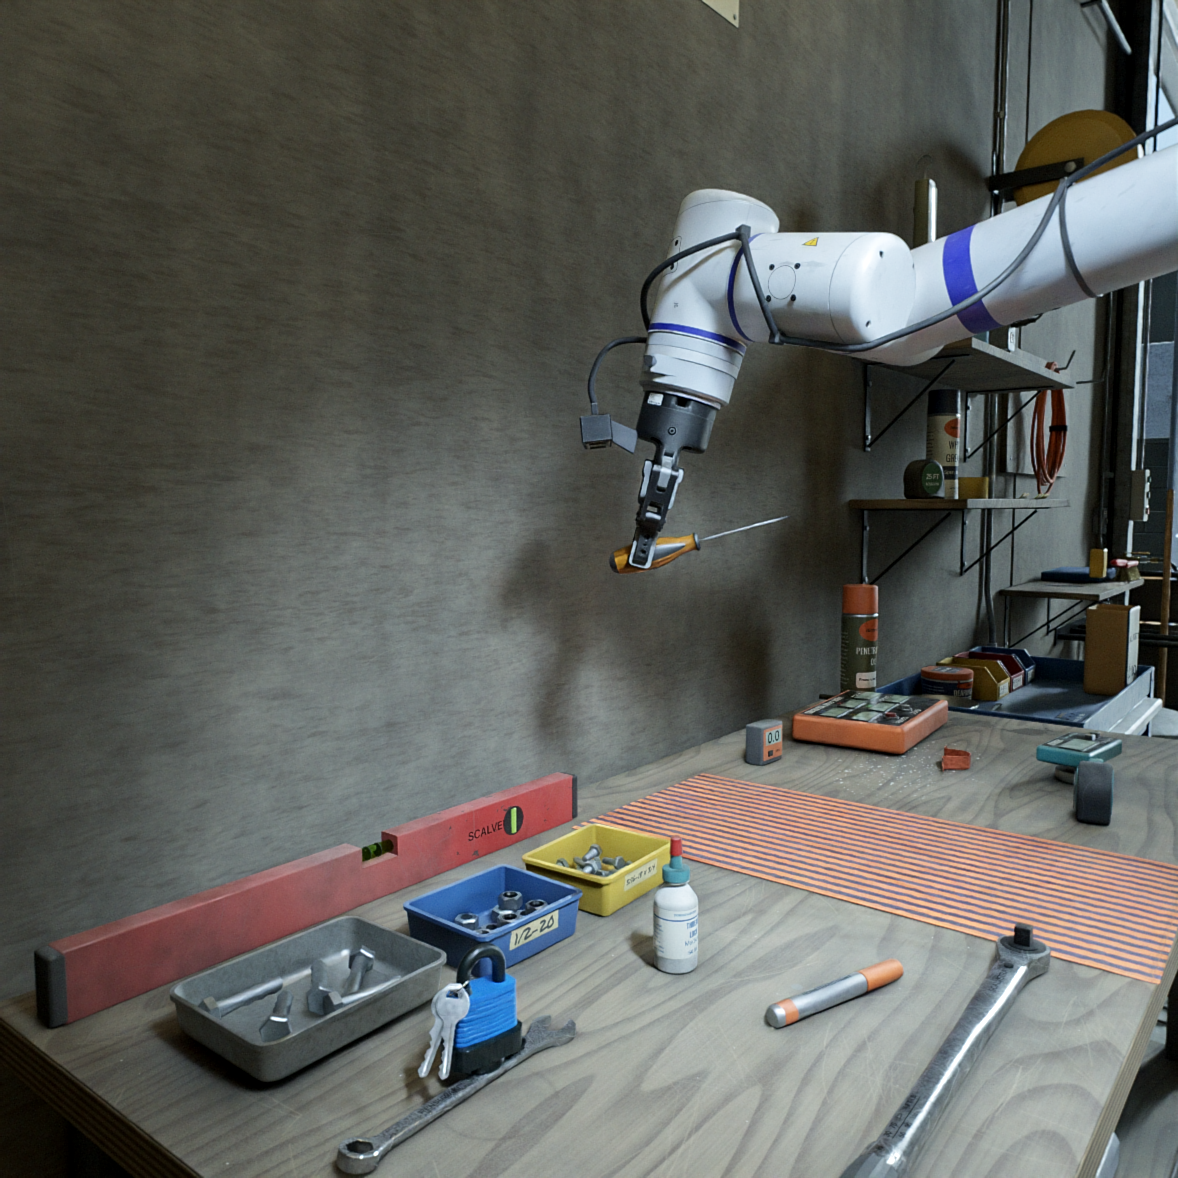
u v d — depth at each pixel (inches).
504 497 46.75
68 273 30.63
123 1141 24.13
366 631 40.61
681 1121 23.74
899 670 88.97
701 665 61.75
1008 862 40.62
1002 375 87.09
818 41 69.99
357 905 36.38
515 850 42.36
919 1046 26.99
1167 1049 60.13
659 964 31.33
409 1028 27.99
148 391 32.83
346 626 39.79
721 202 36.21
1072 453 137.55
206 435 34.56
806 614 73.24
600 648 53.34
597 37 50.46
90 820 32.04
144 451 32.83
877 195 79.60
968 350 72.77
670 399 37.41
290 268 36.88
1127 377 149.44
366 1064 26.19
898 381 85.21
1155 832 44.43
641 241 54.39
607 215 51.87
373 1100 24.61
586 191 50.40
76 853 31.74
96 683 31.97
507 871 36.22
